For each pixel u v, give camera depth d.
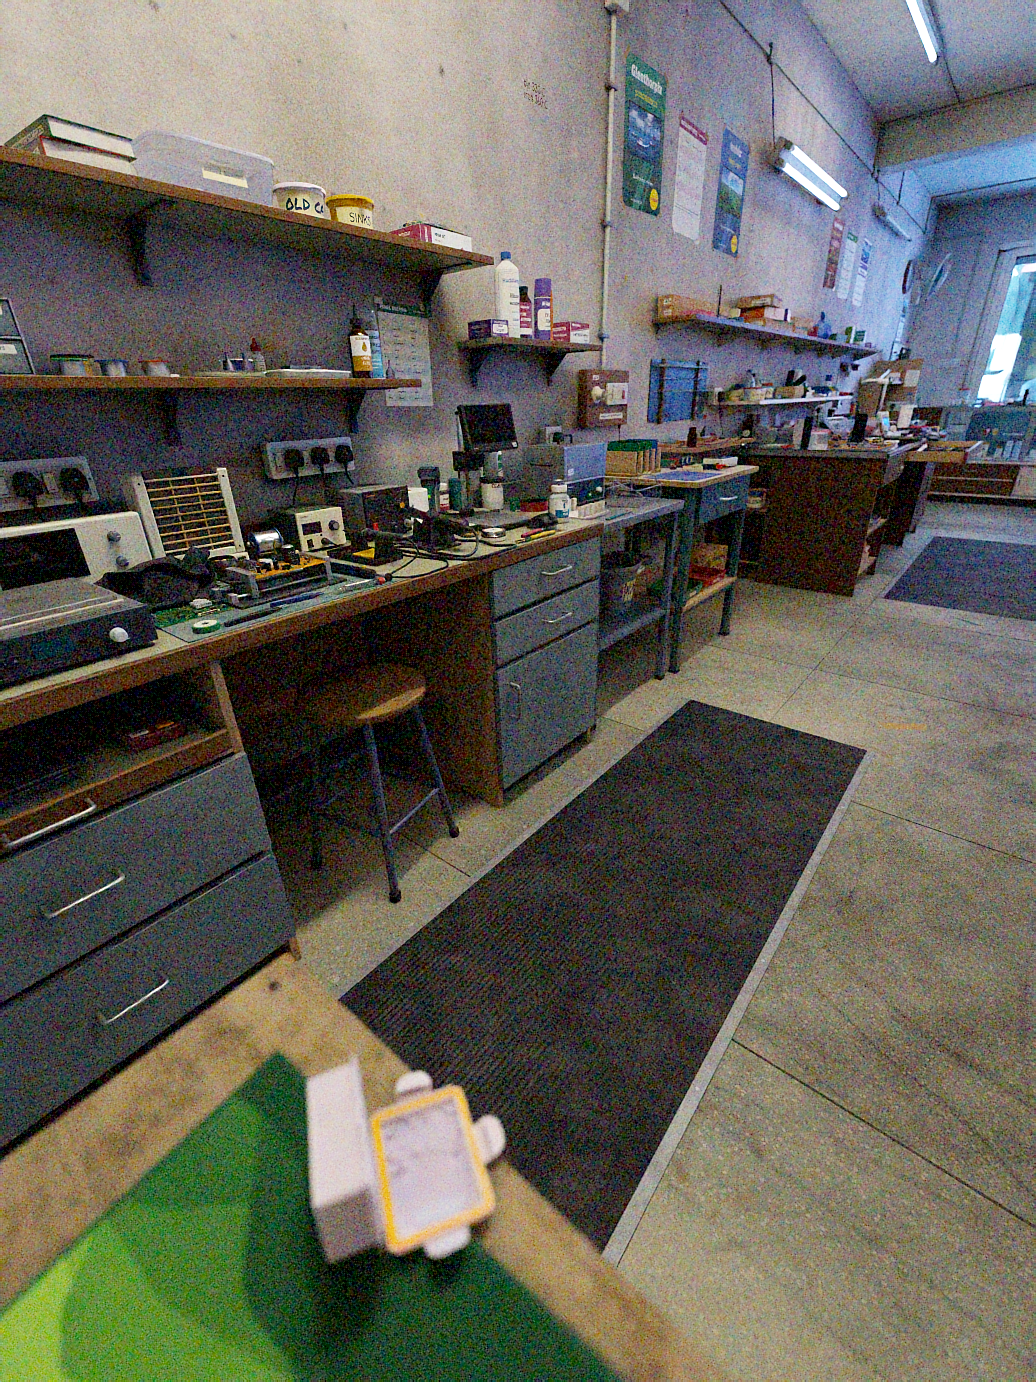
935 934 1.297
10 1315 0.238
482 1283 0.243
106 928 0.926
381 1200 0.264
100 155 0.984
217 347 1.374
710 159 2.761
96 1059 0.969
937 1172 0.903
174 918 1.011
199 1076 0.326
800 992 1.180
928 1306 0.771
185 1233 0.261
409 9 1.512
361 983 1.225
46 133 0.933
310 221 1.254
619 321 2.544
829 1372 0.722
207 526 1.298
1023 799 1.712
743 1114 0.983
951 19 3.192
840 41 3.362
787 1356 0.735
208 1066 0.331
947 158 4.412
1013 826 1.608
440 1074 1.054
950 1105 0.987
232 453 1.461
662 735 2.089
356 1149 0.241
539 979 1.222
